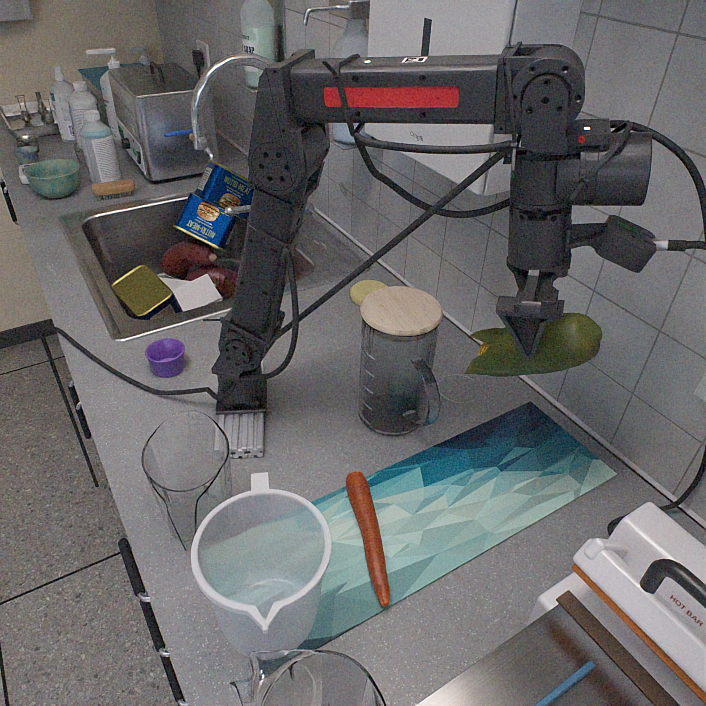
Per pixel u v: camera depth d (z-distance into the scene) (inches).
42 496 71.31
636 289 27.80
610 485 30.18
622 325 29.11
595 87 26.46
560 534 27.77
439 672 22.68
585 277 30.20
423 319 28.44
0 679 54.77
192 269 59.39
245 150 65.50
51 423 80.91
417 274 43.44
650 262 26.74
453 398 35.01
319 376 36.21
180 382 35.38
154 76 58.20
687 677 17.79
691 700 19.59
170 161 57.22
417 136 31.58
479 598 25.13
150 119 54.16
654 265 26.61
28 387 86.45
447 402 34.72
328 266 46.50
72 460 75.89
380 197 44.62
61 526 68.10
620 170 19.31
